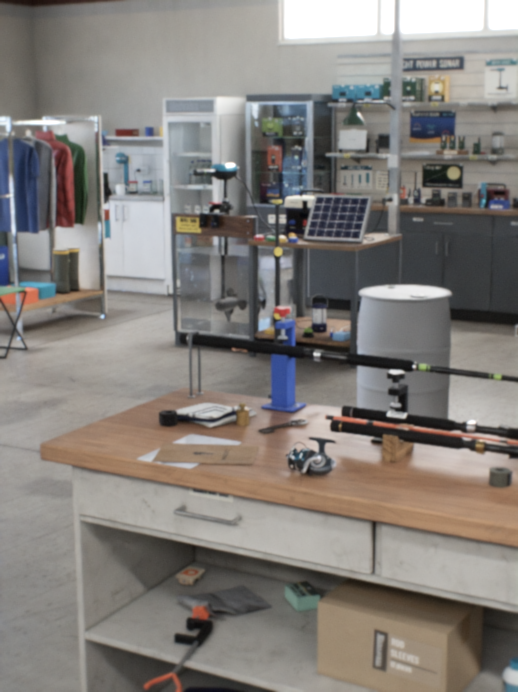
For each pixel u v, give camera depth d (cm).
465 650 235.5
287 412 275.7
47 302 857.5
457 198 930.4
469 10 907.0
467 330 852.9
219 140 967.2
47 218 860.7
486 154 908.1
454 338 822.7
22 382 694.5
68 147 865.9
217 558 302.6
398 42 744.8
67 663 337.0
